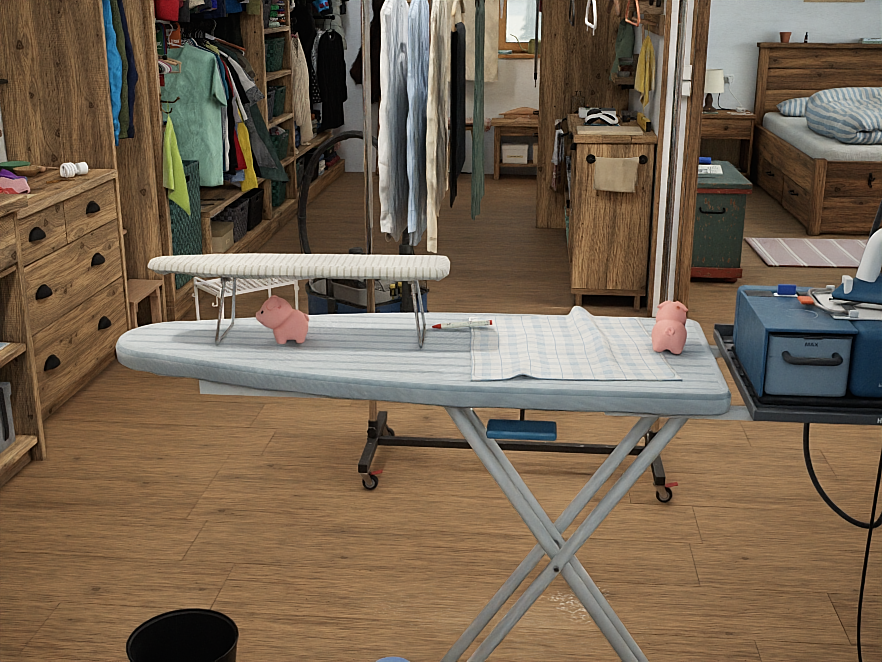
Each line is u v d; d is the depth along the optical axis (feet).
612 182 16.153
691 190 15.905
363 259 6.025
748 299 5.793
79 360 13.018
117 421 12.556
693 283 18.467
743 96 28.138
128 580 9.181
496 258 20.172
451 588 9.062
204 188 19.796
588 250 16.709
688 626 8.524
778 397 5.415
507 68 28.496
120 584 9.119
